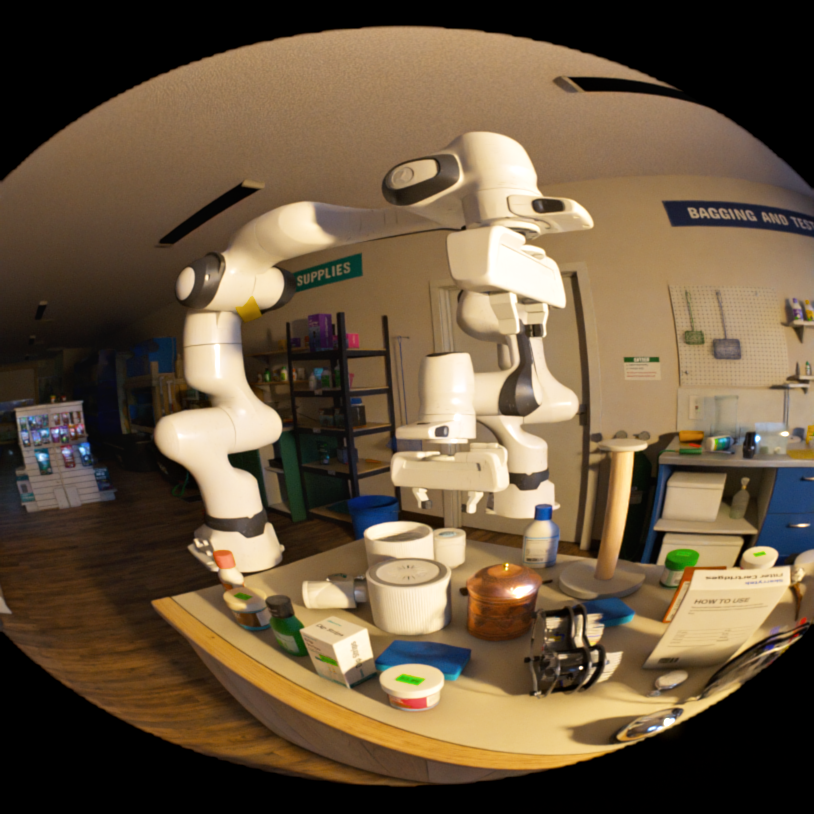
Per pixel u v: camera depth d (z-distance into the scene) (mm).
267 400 4100
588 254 2139
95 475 3599
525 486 1029
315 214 559
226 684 586
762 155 723
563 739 199
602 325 2181
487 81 925
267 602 455
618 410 2197
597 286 2152
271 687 362
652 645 385
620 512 597
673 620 319
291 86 916
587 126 1255
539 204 365
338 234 587
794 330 1446
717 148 1003
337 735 353
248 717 820
